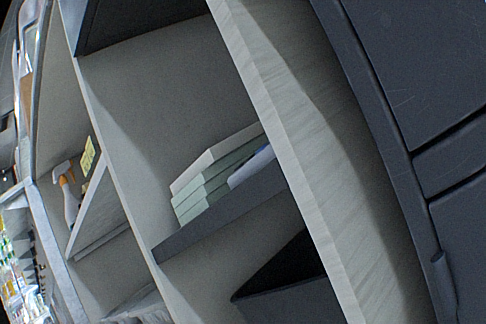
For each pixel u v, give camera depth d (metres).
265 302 0.437
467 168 0.210
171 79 0.591
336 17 0.253
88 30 0.464
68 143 1.141
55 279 1.156
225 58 0.667
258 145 0.486
